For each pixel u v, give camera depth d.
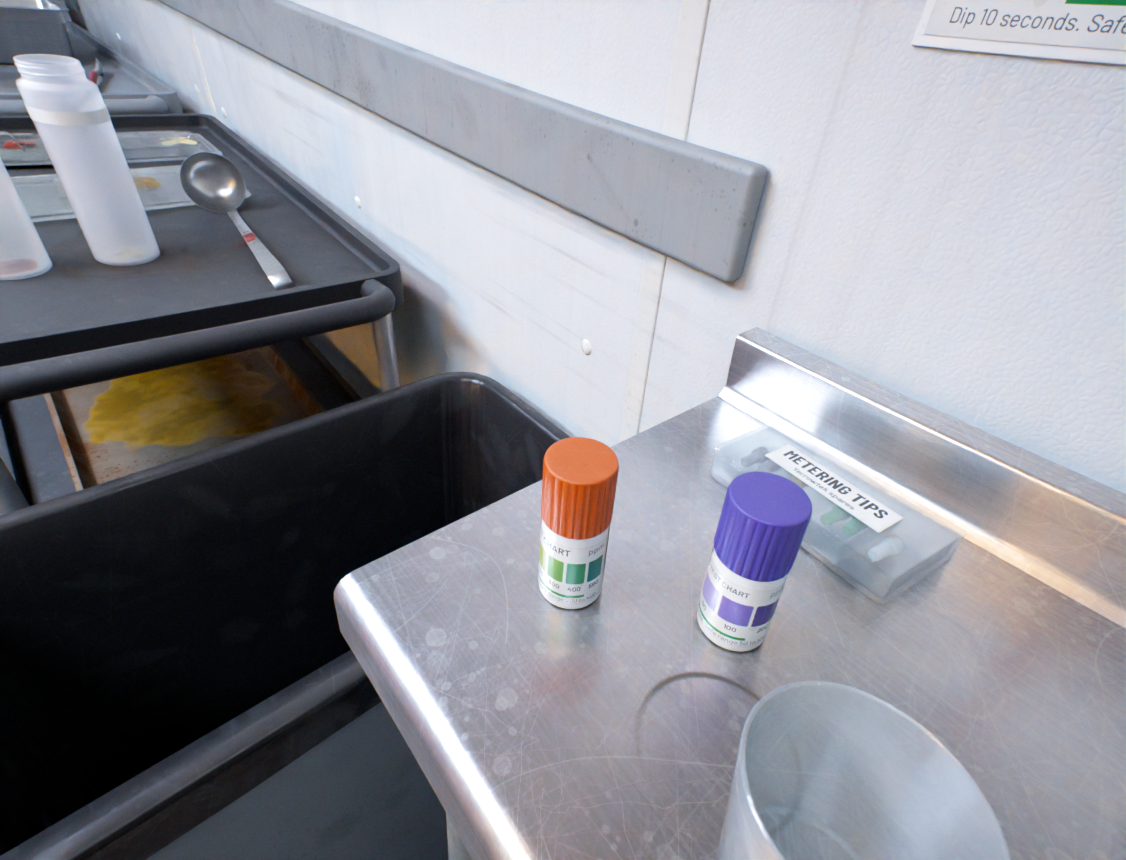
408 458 0.798
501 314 0.789
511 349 0.798
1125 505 0.343
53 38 1.523
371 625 0.320
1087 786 0.283
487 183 0.719
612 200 0.552
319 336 1.393
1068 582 0.362
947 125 0.368
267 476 0.690
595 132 0.542
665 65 0.492
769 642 0.322
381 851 0.684
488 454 0.813
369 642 0.317
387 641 0.312
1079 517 0.348
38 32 1.506
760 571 0.282
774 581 0.288
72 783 0.710
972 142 0.362
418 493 0.836
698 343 0.553
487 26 0.634
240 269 0.831
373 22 0.791
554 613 0.327
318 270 0.846
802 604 0.342
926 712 0.301
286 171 1.191
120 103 1.291
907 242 0.400
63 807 0.701
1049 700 0.311
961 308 0.390
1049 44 0.327
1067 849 0.264
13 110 1.213
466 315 0.859
